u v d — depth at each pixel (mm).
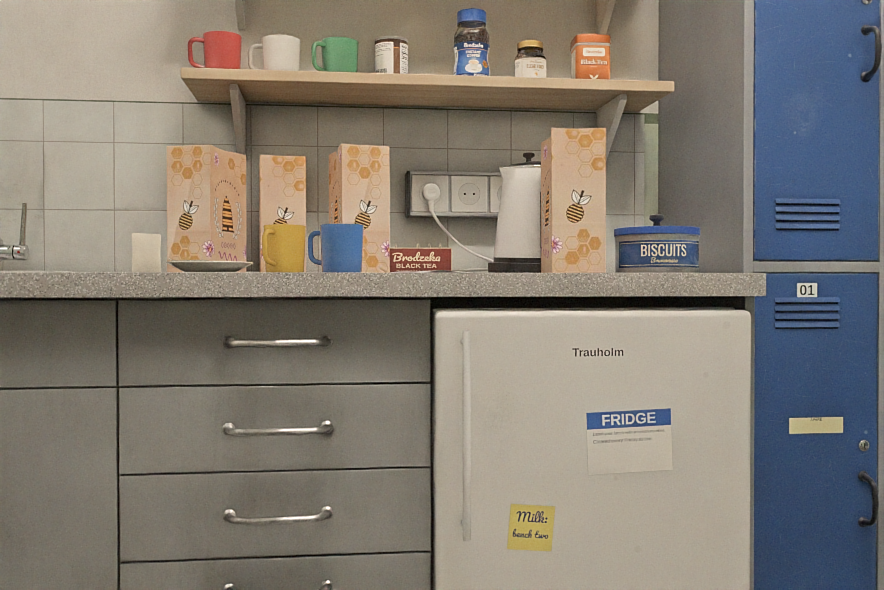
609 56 1972
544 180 1659
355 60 1924
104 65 1983
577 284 1494
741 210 1704
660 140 2122
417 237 2067
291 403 1478
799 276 1711
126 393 1446
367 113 2048
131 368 1446
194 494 1461
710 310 1534
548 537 1494
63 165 1969
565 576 1499
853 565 1734
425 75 1850
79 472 1439
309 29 2036
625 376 1506
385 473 1499
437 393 1473
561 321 1491
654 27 2136
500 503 1483
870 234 1728
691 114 1939
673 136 2042
